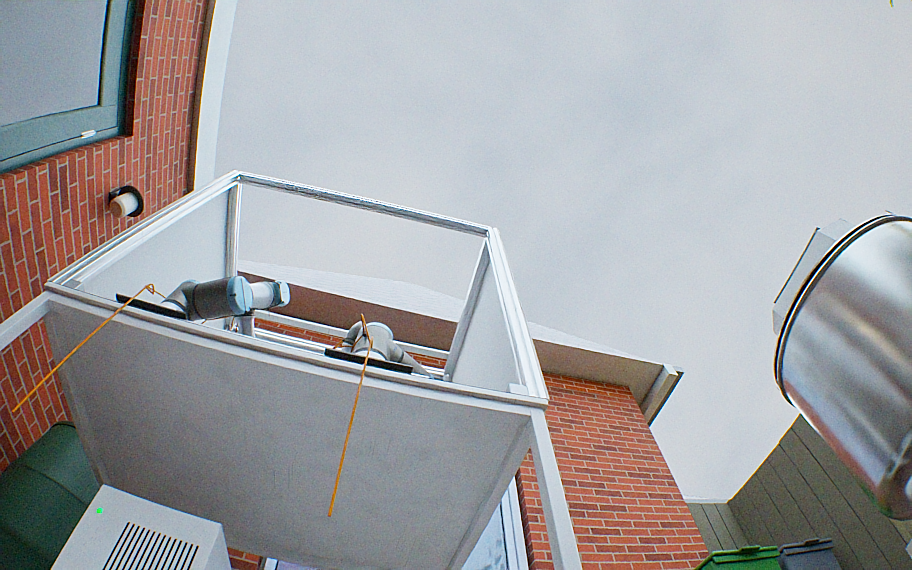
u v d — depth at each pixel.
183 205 1.267
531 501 2.472
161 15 1.780
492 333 1.508
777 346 0.551
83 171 1.594
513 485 2.594
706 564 1.659
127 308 0.768
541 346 3.671
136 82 1.790
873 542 1.543
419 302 4.376
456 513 1.041
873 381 0.369
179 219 1.328
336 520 1.056
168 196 2.448
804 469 2.199
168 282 1.339
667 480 2.873
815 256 0.677
